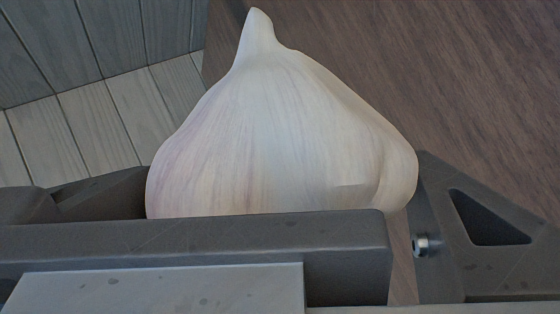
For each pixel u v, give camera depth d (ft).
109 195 0.298
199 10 4.537
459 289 0.250
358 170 0.268
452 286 0.263
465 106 1.411
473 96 1.365
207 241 0.184
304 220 0.188
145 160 4.805
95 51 4.362
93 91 4.875
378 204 0.296
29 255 0.187
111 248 0.186
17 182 4.406
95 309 0.171
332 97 0.278
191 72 5.252
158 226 0.194
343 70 1.992
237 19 2.949
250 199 0.282
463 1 1.259
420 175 0.329
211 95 0.317
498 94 1.277
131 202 0.333
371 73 1.805
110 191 0.300
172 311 0.167
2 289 0.215
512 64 1.196
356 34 1.792
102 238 0.191
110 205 0.299
